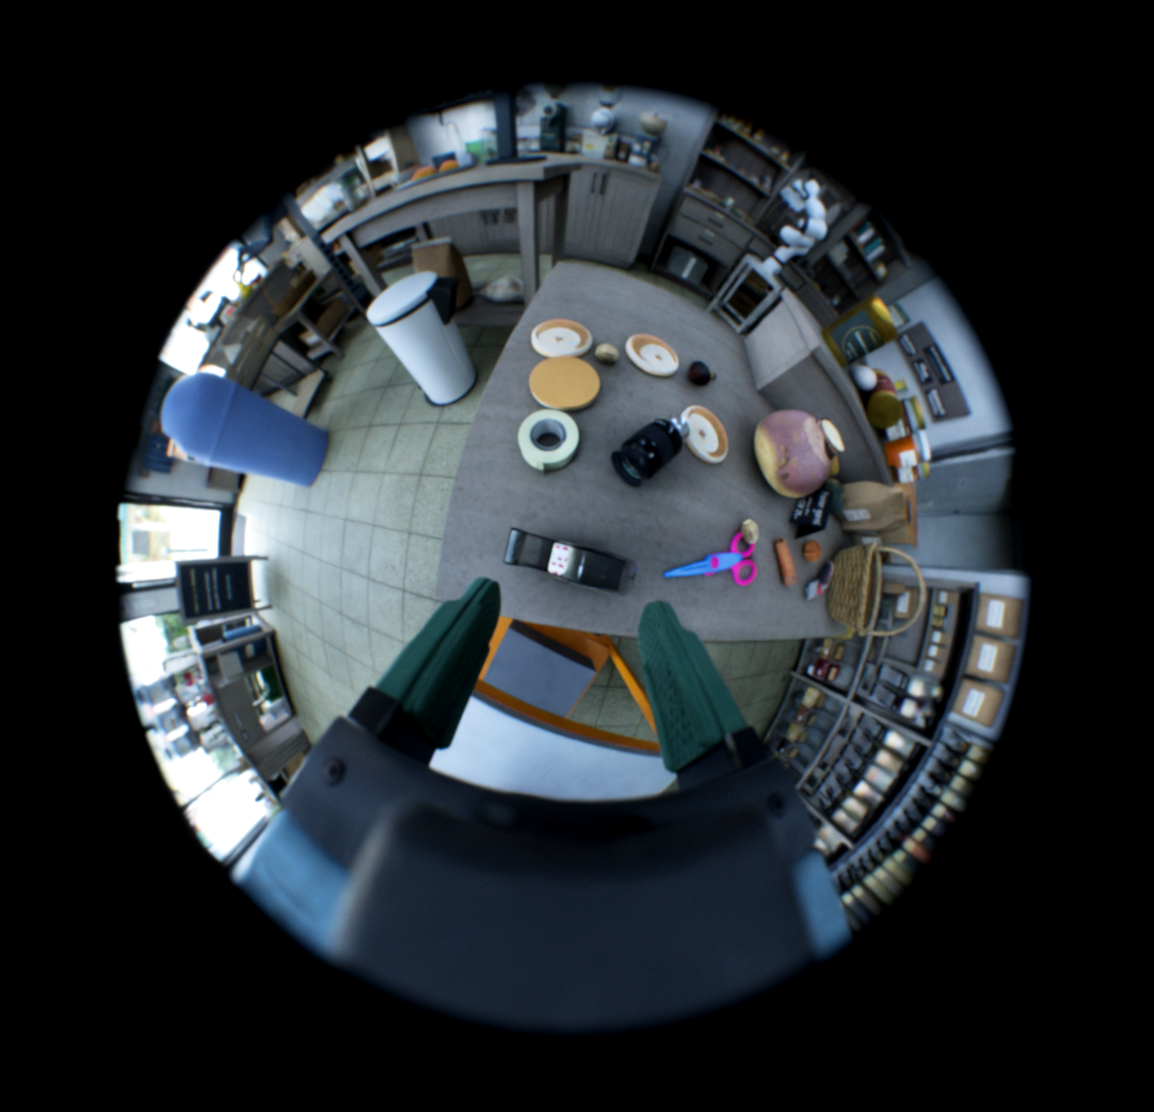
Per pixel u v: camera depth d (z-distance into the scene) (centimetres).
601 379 18.6
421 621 88.7
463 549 18.1
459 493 17.8
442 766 19.7
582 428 18.7
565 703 65.9
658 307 18.6
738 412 20.9
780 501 22.5
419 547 86.9
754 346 18.7
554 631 74.2
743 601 22.1
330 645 79.5
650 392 19.3
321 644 78.0
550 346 16.8
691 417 19.0
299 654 73.4
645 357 18.0
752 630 22.7
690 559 20.7
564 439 17.6
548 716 24.2
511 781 21.0
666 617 8.4
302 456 54.4
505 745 20.6
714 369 20.2
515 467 18.3
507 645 62.6
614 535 19.6
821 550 20.5
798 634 25.0
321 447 67.0
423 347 44.9
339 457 74.7
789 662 124.6
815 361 9.9
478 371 84.0
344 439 74.1
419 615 88.4
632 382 19.0
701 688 5.0
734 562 20.8
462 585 18.3
